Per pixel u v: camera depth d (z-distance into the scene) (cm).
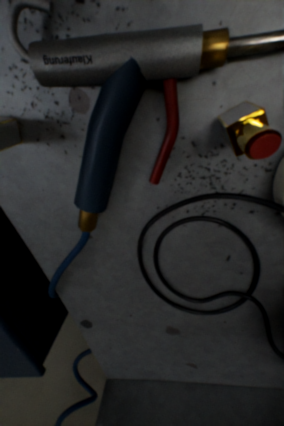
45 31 16.9
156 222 23.4
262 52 15.6
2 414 46.4
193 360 34.6
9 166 22.8
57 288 31.3
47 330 39.5
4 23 17.1
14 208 25.4
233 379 35.1
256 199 18.5
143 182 21.3
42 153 21.5
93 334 35.5
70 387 46.6
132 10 15.6
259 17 14.9
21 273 36.0
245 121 13.3
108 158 17.9
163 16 15.5
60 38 17.0
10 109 20.0
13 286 34.4
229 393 35.1
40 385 48.8
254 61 15.9
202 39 13.9
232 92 16.9
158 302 29.6
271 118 17.3
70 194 23.3
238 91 16.8
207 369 35.1
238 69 16.2
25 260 37.1
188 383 37.4
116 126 16.6
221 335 30.7
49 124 20.1
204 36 14.3
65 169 22.0
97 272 28.6
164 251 25.2
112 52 14.6
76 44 14.9
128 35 14.5
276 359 31.1
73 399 44.6
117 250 26.2
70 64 15.1
